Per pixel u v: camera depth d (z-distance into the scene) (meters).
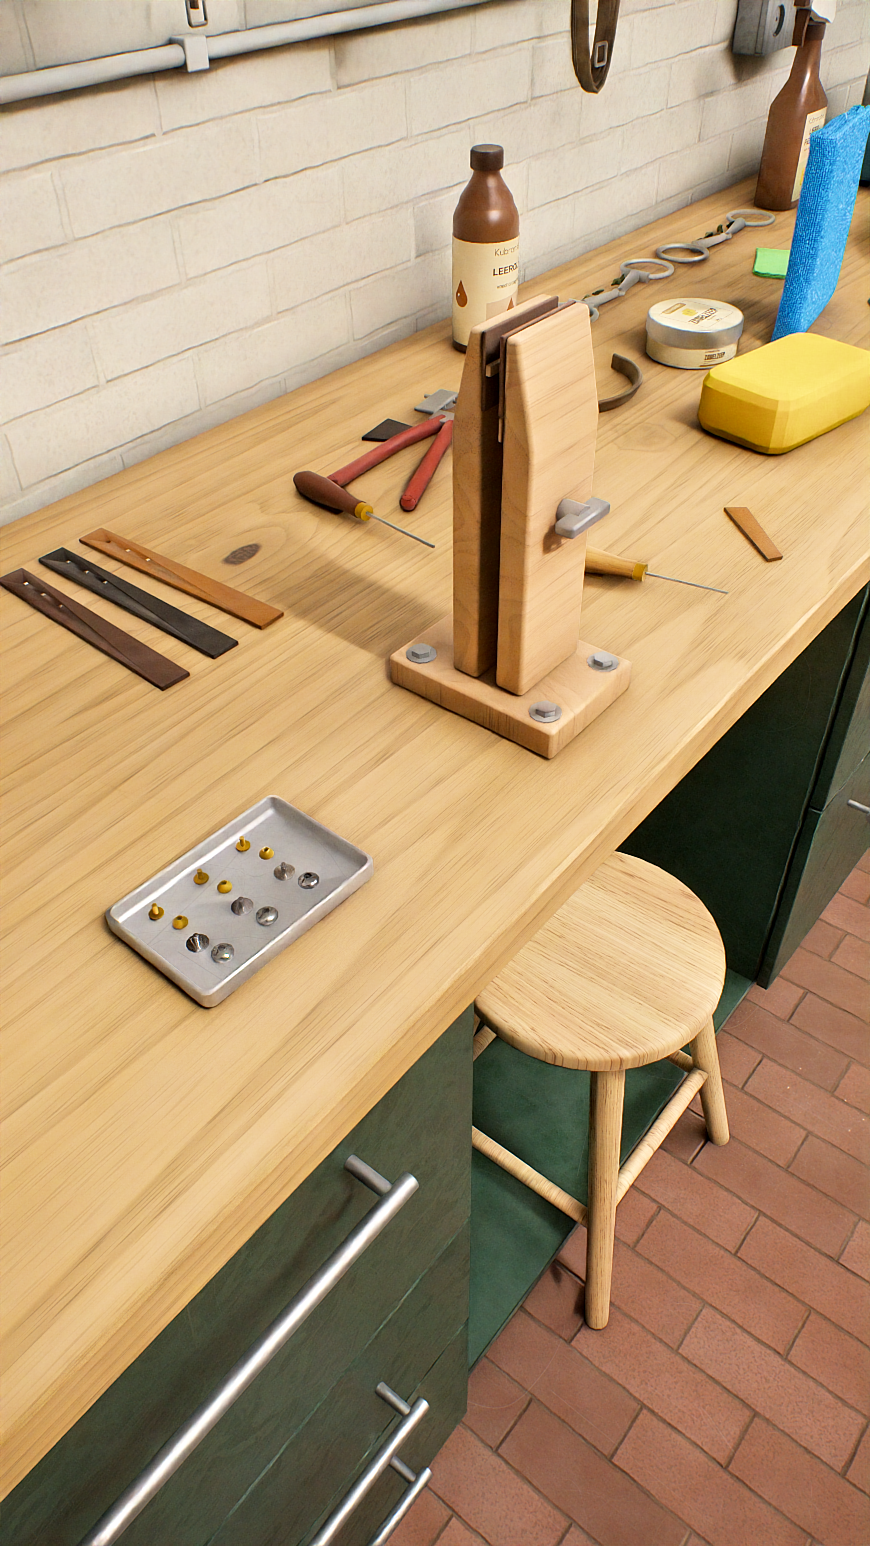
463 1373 1.086
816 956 1.724
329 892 0.635
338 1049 0.559
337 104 1.075
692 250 1.489
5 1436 0.431
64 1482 0.524
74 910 0.632
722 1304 1.333
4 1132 0.528
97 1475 0.549
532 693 0.736
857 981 1.687
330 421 1.112
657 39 1.441
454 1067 0.705
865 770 1.453
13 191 0.861
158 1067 0.553
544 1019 1.109
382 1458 0.832
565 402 0.623
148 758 0.730
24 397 0.943
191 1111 0.534
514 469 0.627
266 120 1.018
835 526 0.941
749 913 1.497
